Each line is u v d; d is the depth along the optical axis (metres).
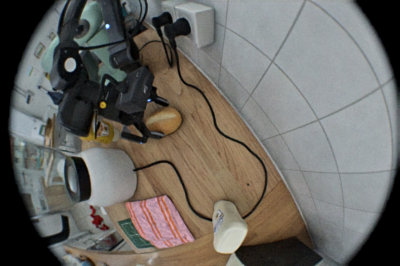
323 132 0.095
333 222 0.074
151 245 0.212
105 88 0.142
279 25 0.070
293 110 0.133
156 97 0.255
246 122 0.301
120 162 0.226
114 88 0.158
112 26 0.141
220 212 0.188
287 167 0.220
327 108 0.077
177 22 0.140
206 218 0.242
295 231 0.205
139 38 0.437
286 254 0.122
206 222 0.243
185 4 0.127
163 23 0.173
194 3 0.126
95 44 0.182
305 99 0.104
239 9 0.090
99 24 0.136
